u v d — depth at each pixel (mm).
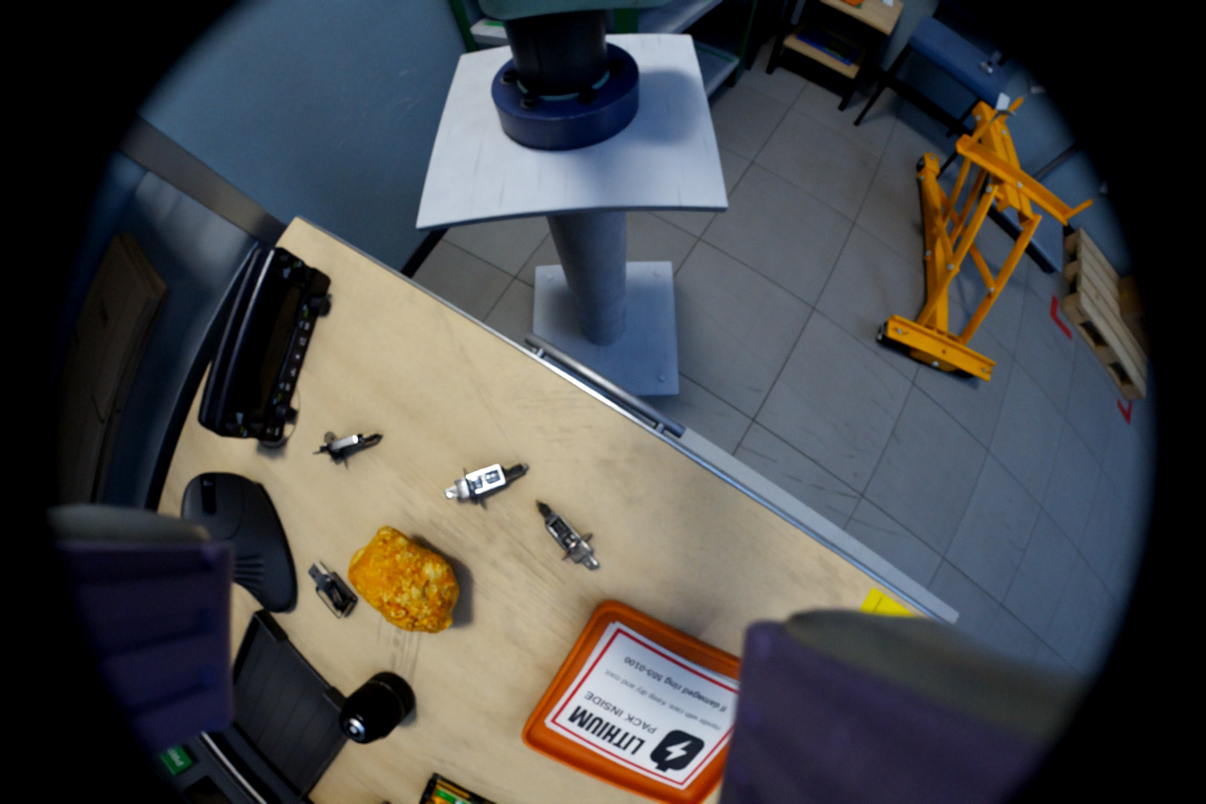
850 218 1115
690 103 348
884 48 1001
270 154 537
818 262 1108
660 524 214
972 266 1062
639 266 1132
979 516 981
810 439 1059
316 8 382
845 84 1178
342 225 832
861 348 1071
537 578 216
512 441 225
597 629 207
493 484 212
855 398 1059
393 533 186
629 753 193
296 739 211
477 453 226
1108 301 863
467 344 233
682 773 189
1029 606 913
